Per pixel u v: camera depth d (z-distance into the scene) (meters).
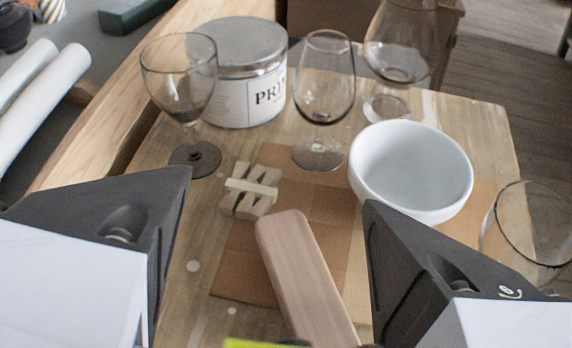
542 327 0.071
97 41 0.712
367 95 0.605
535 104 2.113
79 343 0.051
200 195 0.477
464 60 2.360
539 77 2.312
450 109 0.592
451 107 0.595
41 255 0.061
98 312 0.056
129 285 0.061
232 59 0.481
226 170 0.503
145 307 0.074
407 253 0.099
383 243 0.116
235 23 0.541
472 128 0.565
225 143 0.533
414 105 0.594
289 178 0.491
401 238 0.106
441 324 0.076
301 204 0.467
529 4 3.152
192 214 0.459
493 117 0.585
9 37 0.652
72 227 0.072
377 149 0.468
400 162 0.482
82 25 0.761
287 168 0.501
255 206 0.448
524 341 0.068
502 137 0.556
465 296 0.079
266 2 1.203
